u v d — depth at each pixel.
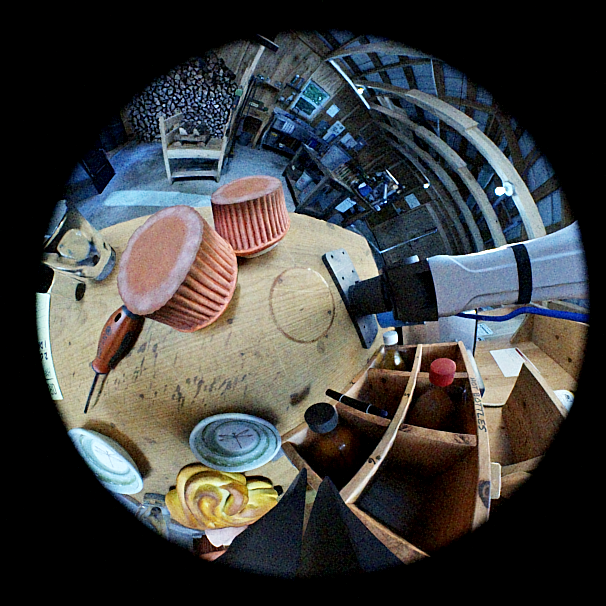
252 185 0.053
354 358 0.202
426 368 0.176
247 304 0.111
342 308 0.199
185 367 0.060
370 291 0.168
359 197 1.160
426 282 0.093
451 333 0.204
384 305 0.157
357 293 0.187
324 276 0.184
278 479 0.058
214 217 0.054
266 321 0.121
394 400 0.157
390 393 0.164
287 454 0.066
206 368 0.074
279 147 1.144
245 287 0.112
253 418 0.070
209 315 0.054
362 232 2.712
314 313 0.162
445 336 0.221
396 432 0.064
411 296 0.107
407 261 0.109
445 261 0.063
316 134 0.930
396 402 0.153
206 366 0.074
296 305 0.147
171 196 0.361
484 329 0.314
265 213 0.063
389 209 2.556
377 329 0.253
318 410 0.089
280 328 0.129
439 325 0.237
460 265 0.050
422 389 0.115
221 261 0.050
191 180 0.461
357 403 0.108
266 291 0.126
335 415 0.081
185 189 0.448
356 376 0.196
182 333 0.065
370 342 0.225
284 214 0.081
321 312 0.169
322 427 0.070
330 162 0.763
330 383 0.159
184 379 0.056
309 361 0.145
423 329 0.282
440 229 1.620
